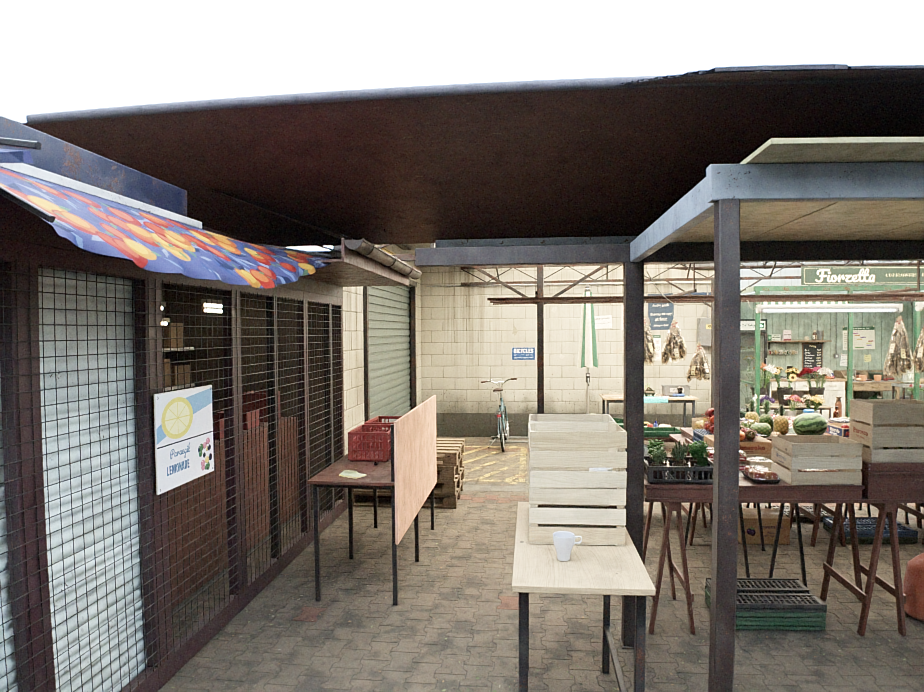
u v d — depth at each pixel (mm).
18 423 2181
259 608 3957
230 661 3296
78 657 2436
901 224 2745
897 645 3329
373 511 6161
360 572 4577
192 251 2652
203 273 2501
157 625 2993
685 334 10125
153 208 2969
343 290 6192
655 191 3938
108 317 2812
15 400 2169
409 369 9826
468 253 3485
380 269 4922
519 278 10399
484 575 4510
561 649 3425
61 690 2469
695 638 3512
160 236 2529
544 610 3926
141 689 2859
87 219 2037
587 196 4023
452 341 10547
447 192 4034
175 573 3957
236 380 3901
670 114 3252
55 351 2362
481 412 10522
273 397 4466
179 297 6308
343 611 3925
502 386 10475
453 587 4299
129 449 2970
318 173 3871
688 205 2121
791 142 1560
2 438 2215
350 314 6428
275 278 3279
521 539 2669
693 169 3700
